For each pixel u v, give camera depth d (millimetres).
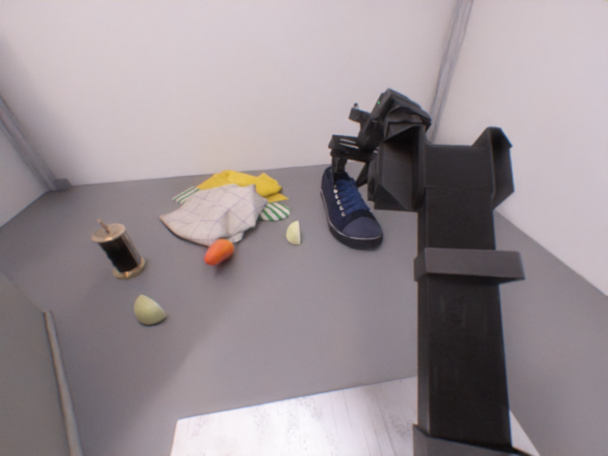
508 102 612
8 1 573
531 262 532
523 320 430
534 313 440
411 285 491
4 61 631
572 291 474
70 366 384
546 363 375
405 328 422
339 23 687
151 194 778
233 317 444
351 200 600
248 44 684
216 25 651
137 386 361
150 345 408
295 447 299
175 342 411
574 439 307
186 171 862
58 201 756
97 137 761
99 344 410
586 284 485
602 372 364
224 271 528
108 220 677
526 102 570
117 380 368
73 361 390
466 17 697
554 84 511
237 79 727
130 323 439
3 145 690
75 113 717
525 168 588
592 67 450
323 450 296
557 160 521
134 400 348
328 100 797
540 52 530
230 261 550
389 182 199
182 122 772
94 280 515
